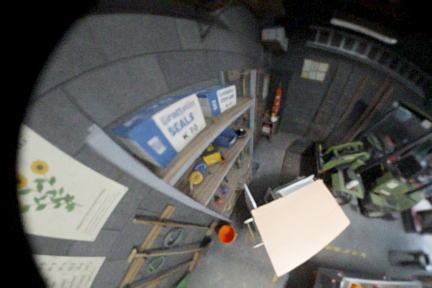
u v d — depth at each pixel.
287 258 0.655
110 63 0.127
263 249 1.368
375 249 1.086
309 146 2.218
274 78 1.841
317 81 1.731
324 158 1.832
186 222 0.918
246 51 0.778
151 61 0.242
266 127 2.570
